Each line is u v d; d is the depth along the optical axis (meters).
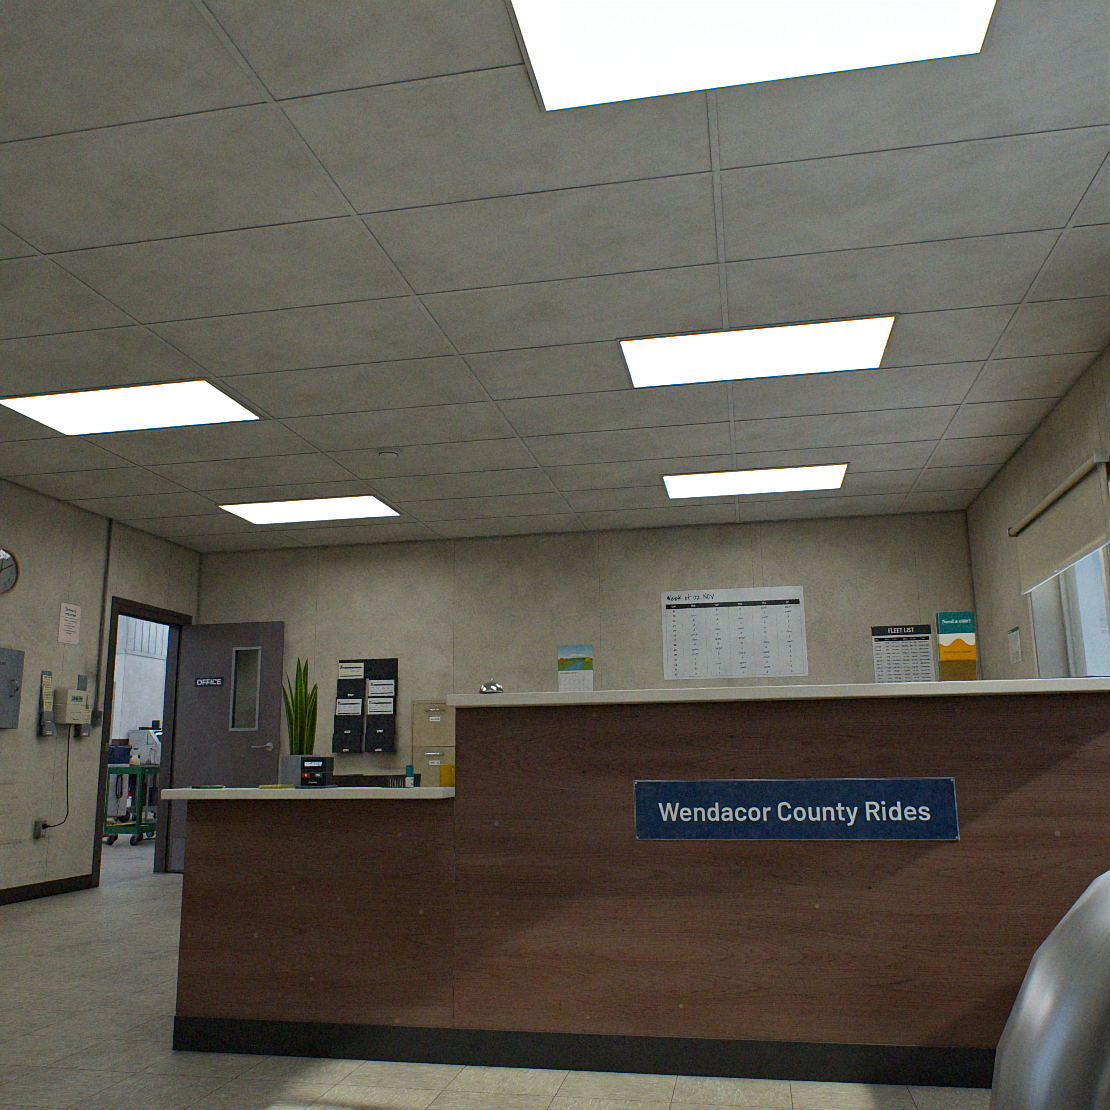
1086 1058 0.218
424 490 6.812
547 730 3.001
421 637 8.180
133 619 18.805
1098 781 2.680
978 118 2.891
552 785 2.966
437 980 2.922
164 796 3.074
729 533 7.846
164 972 4.169
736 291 3.958
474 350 4.498
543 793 2.967
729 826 2.842
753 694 2.806
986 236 3.547
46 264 3.668
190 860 3.143
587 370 4.746
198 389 4.891
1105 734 2.699
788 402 5.206
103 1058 2.949
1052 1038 0.221
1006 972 2.635
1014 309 4.142
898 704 2.819
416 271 3.764
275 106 2.796
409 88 2.736
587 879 2.894
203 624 8.339
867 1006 2.685
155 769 11.089
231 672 8.204
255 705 8.351
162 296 3.935
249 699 8.372
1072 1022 0.221
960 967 2.659
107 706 7.334
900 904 2.718
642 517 7.651
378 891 3.007
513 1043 2.840
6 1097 2.604
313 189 3.214
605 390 5.006
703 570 7.830
